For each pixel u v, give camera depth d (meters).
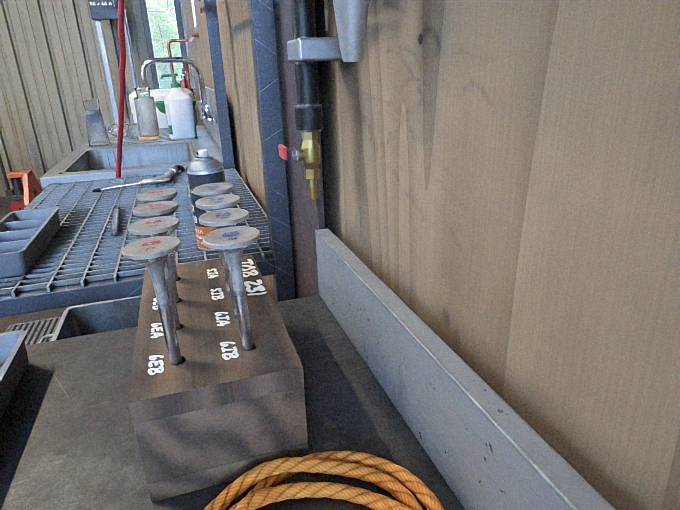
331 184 0.711
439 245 0.424
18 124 4.896
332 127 0.667
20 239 0.939
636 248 0.235
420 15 0.398
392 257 0.529
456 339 0.419
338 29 0.408
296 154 0.592
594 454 0.281
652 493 0.246
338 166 0.667
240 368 0.380
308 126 0.574
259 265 0.878
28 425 0.470
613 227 0.246
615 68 0.231
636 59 0.220
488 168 0.339
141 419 0.353
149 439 0.360
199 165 0.858
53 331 2.491
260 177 1.371
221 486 0.392
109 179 1.574
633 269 0.238
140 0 4.689
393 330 0.448
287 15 0.694
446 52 0.369
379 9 0.471
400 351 0.439
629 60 0.224
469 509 0.354
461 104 0.360
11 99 4.808
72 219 1.146
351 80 0.571
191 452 0.375
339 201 0.686
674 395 0.227
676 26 0.201
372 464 0.397
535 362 0.321
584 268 0.268
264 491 0.362
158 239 0.368
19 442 0.449
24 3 4.587
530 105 0.290
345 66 0.584
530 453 0.280
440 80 0.383
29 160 5.030
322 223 0.703
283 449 0.402
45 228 0.965
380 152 0.519
